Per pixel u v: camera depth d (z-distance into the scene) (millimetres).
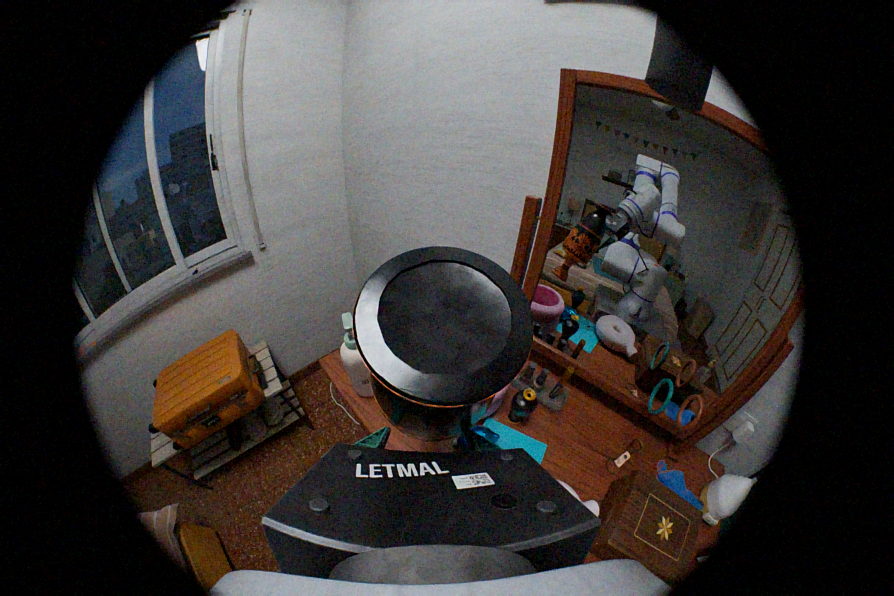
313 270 1102
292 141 686
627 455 313
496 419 428
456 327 88
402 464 76
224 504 531
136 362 393
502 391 380
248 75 352
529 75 286
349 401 445
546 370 442
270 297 964
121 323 300
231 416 576
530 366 455
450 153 531
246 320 895
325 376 1373
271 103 510
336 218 1063
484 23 243
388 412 129
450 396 69
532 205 367
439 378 72
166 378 457
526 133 374
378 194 839
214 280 691
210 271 643
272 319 1018
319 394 1255
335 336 1421
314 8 277
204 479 582
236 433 778
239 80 332
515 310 89
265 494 679
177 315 573
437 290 97
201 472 540
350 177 935
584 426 397
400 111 559
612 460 319
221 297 746
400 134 611
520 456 83
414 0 254
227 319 805
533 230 399
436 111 484
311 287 1136
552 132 336
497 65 309
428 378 72
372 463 74
